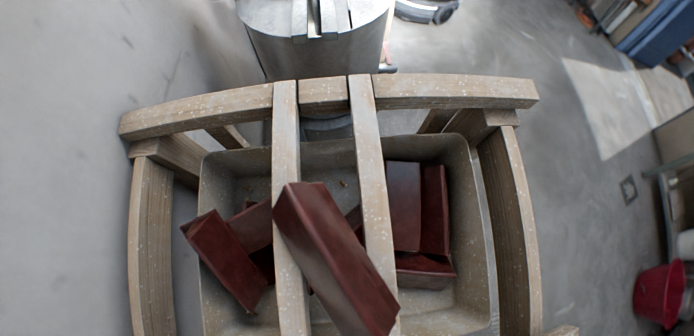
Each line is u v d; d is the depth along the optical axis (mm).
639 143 1234
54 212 188
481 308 352
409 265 422
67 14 171
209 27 638
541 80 1342
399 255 452
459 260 434
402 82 327
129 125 317
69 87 208
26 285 122
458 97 324
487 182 404
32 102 148
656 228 1040
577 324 932
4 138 111
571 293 987
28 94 140
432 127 465
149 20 367
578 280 1003
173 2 436
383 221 271
